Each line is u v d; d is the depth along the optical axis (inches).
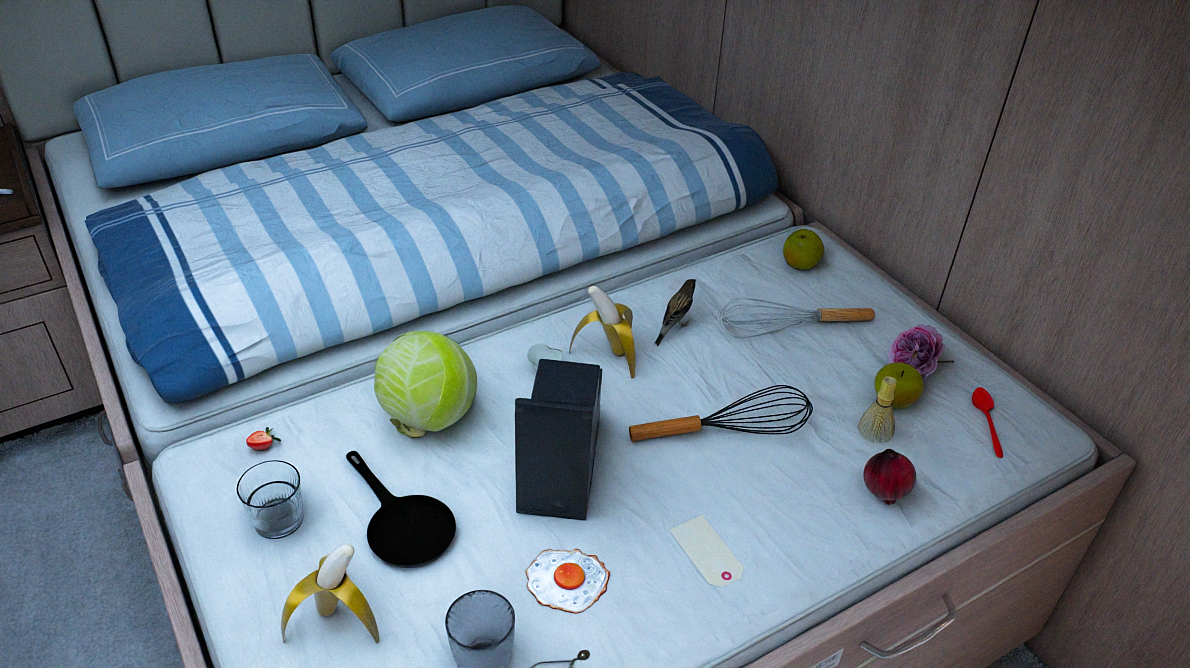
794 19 79.75
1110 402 65.05
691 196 78.47
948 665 68.87
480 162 80.21
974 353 70.17
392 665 50.59
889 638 58.87
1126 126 57.93
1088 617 72.74
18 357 86.13
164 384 61.96
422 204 74.14
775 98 84.99
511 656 51.13
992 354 71.78
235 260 67.70
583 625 52.62
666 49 97.11
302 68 91.77
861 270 77.19
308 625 52.24
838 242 82.05
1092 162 60.60
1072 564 70.27
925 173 72.77
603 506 58.78
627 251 78.39
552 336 70.38
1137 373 62.58
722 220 82.02
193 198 75.70
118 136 81.98
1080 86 59.67
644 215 76.66
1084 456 63.24
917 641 56.80
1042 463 62.28
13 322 84.06
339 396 65.31
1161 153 56.60
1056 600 73.77
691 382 67.09
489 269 71.18
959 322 74.57
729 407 62.65
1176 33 53.71
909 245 76.58
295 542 56.28
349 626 52.25
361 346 69.15
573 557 55.73
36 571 82.76
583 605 53.37
